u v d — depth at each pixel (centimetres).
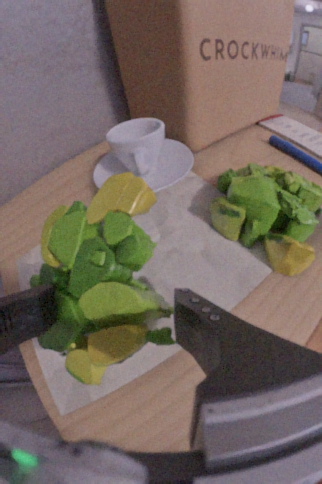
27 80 16.7
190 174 21.6
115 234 10.5
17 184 25.7
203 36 12.0
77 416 9.5
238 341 5.2
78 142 28.6
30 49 13.9
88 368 9.0
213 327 6.3
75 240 11.7
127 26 14.4
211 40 12.9
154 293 11.5
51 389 10.6
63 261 11.7
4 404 28.3
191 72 14.9
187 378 10.6
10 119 18.8
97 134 29.9
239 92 20.6
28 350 12.4
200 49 13.0
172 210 18.7
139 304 9.0
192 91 16.7
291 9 12.3
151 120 18.6
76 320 10.1
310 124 206.4
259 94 23.4
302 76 457.2
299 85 387.6
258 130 27.4
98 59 20.5
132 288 9.7
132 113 27.4
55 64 17.5
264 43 15.9
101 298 9.8
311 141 23.6
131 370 11.2
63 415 9.5
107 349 8.9
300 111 238.7
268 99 26.1
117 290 9.5
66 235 12.2
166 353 11.7
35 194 24.5
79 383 10.8
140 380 10.9
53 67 17.7
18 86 16.5
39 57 15.5
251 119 26.6
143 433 8.7
